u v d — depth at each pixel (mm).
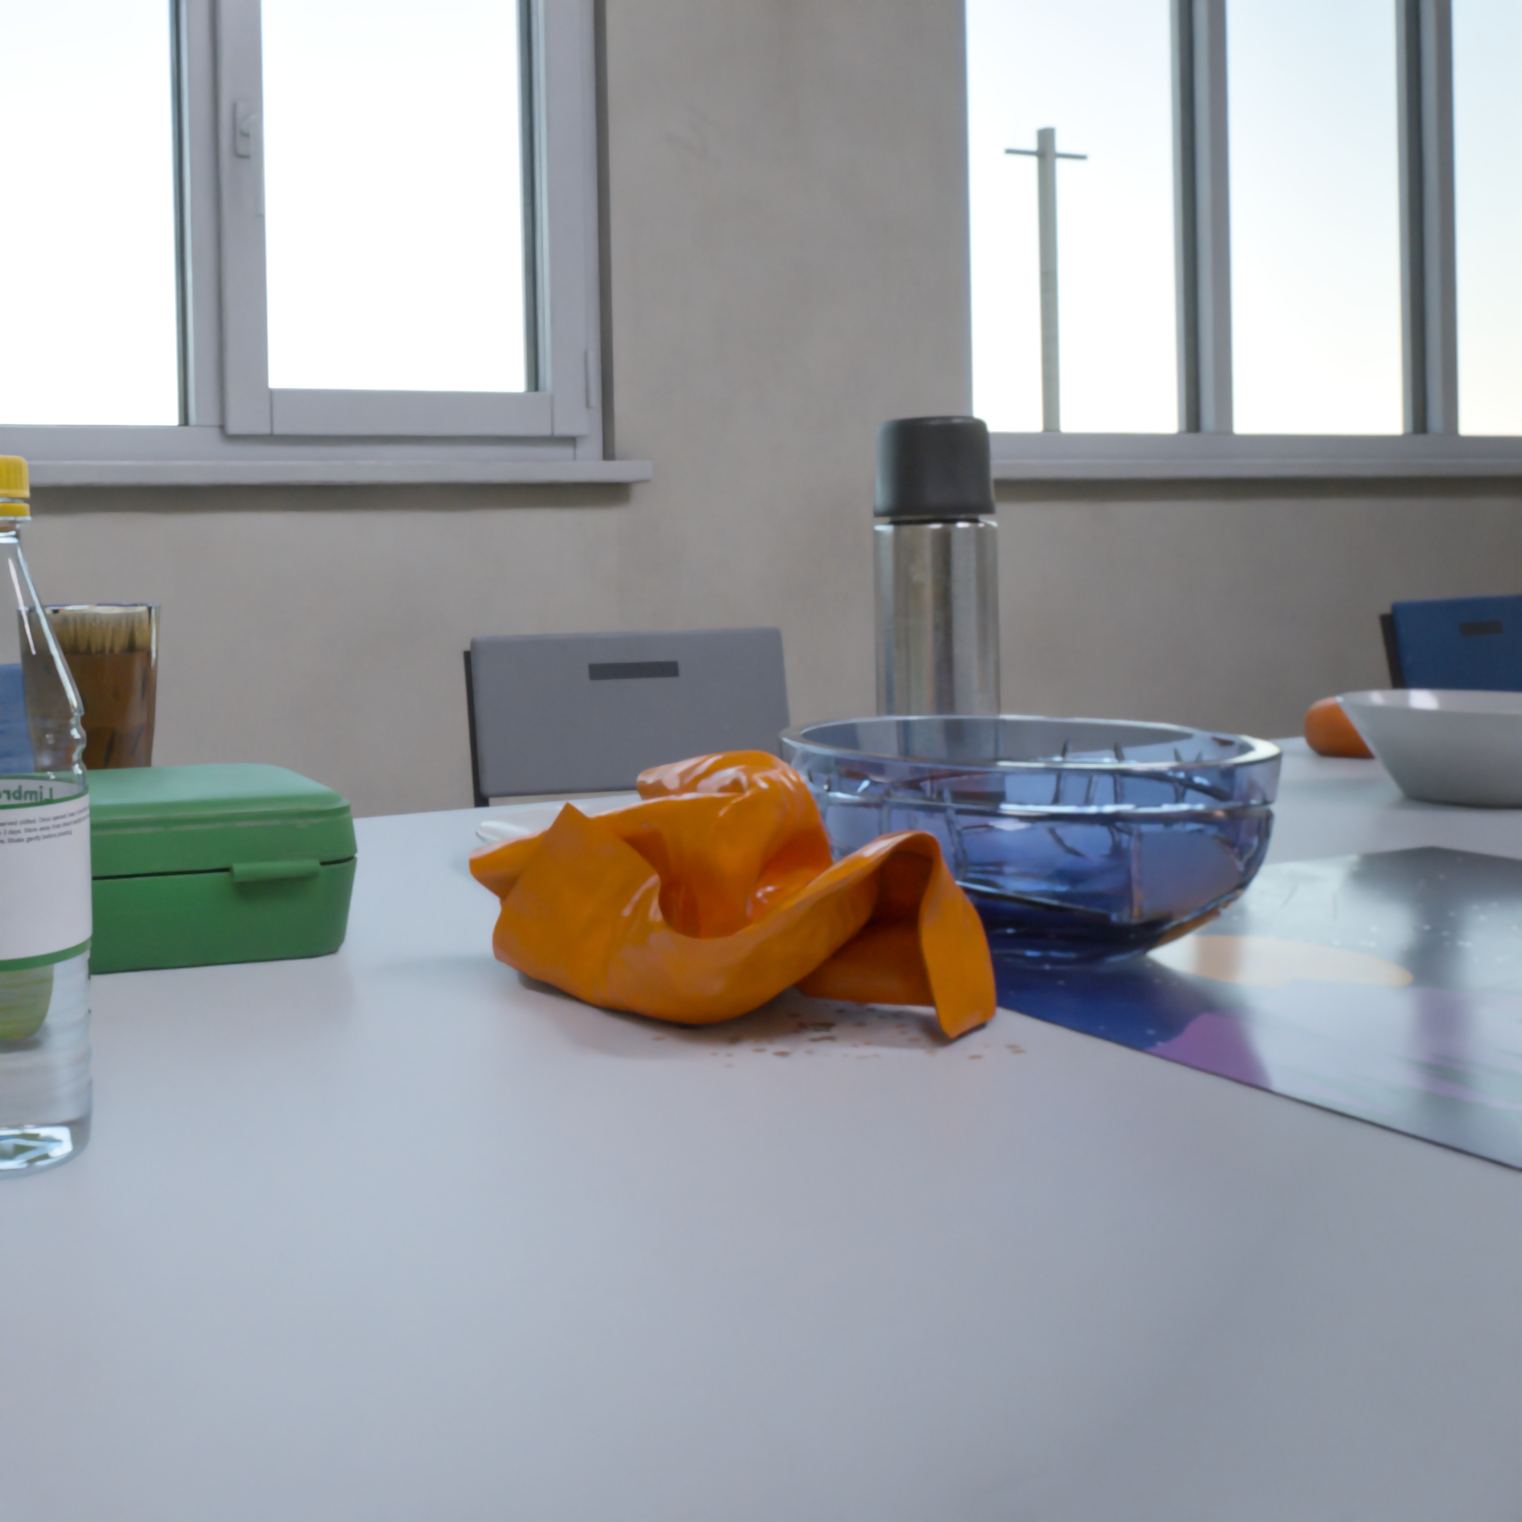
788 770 655
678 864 630
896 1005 616
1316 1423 332
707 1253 417
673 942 580
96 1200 460
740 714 1936
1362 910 769
